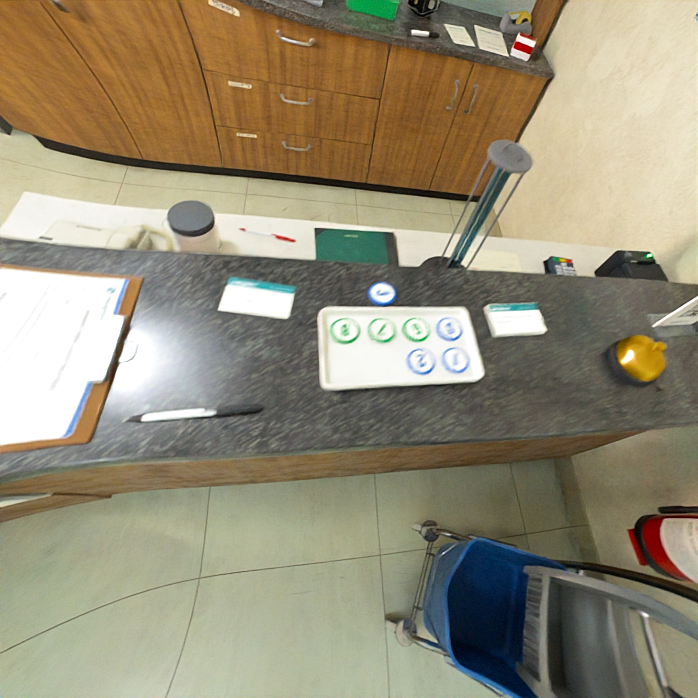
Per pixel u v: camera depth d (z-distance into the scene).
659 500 1.182
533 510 1.553
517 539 1.482
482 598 1.248
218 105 1.670
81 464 0.392
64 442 0.394
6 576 1.155
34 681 1.095
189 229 0.805
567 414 0.556
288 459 0.955
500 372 0.565
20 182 1.749
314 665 1.163
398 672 1.200
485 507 1.515
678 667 1.196
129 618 1.137
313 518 1.357
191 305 0.503
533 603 0.969
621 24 1.388
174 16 1.421
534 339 0.611
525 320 0.610
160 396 0.439
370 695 1.165
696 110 1.107
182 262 0.531
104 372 0.425
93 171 1.869
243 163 1.950
